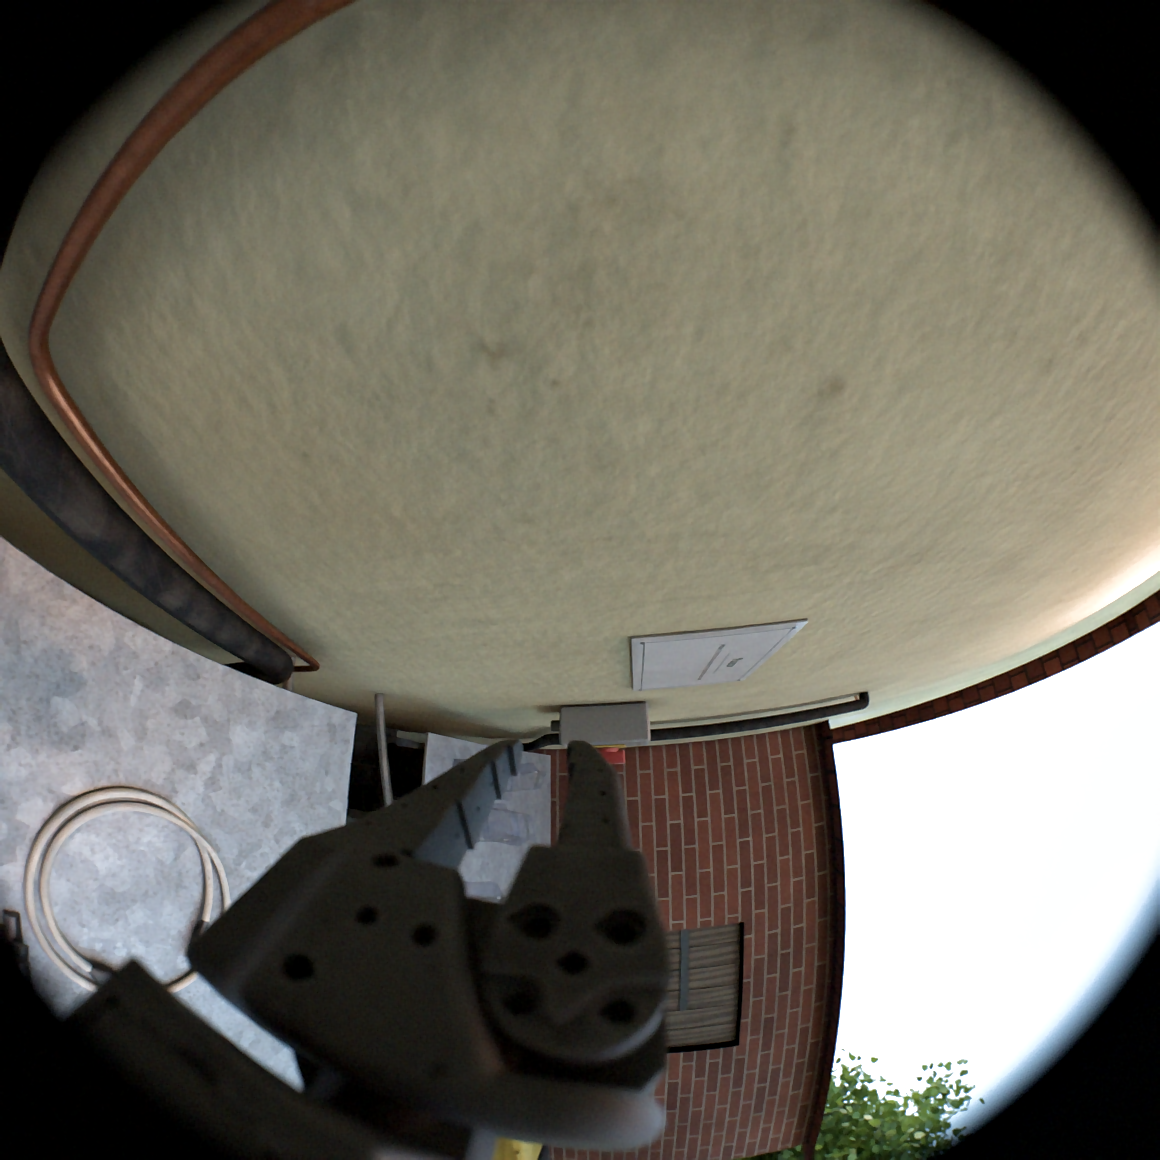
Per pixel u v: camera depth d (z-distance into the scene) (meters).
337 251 0.059
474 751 0.653
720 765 1.791
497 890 0.620
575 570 0.205
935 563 0.198
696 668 0.389
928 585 0.230
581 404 0.111
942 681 0.996
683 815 1.691
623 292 0.078
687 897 1.452
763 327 0.083
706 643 0.313
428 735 0.505
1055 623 0.466
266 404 0.096
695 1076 0.794
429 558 0.191
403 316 0.080
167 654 0.154
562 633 0.292
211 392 0.084
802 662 0.416
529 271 0.073
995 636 0.449
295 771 0.253
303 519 0.155
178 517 0.141
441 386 0.102
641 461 0.134
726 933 1.335
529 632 0.289
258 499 0.138
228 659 0.454
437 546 0.181
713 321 0.084
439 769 0.516
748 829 1.582
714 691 0.538
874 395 0.096
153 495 0.121
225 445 0.107
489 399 0.108
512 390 0.106
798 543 0.180
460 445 0.125
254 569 0.197
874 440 0.114
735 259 0.067
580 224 0.062
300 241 0.054
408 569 0.201
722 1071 0.782
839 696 0.789
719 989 1.149
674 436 0.122
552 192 0.055
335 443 0.117
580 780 0.080
